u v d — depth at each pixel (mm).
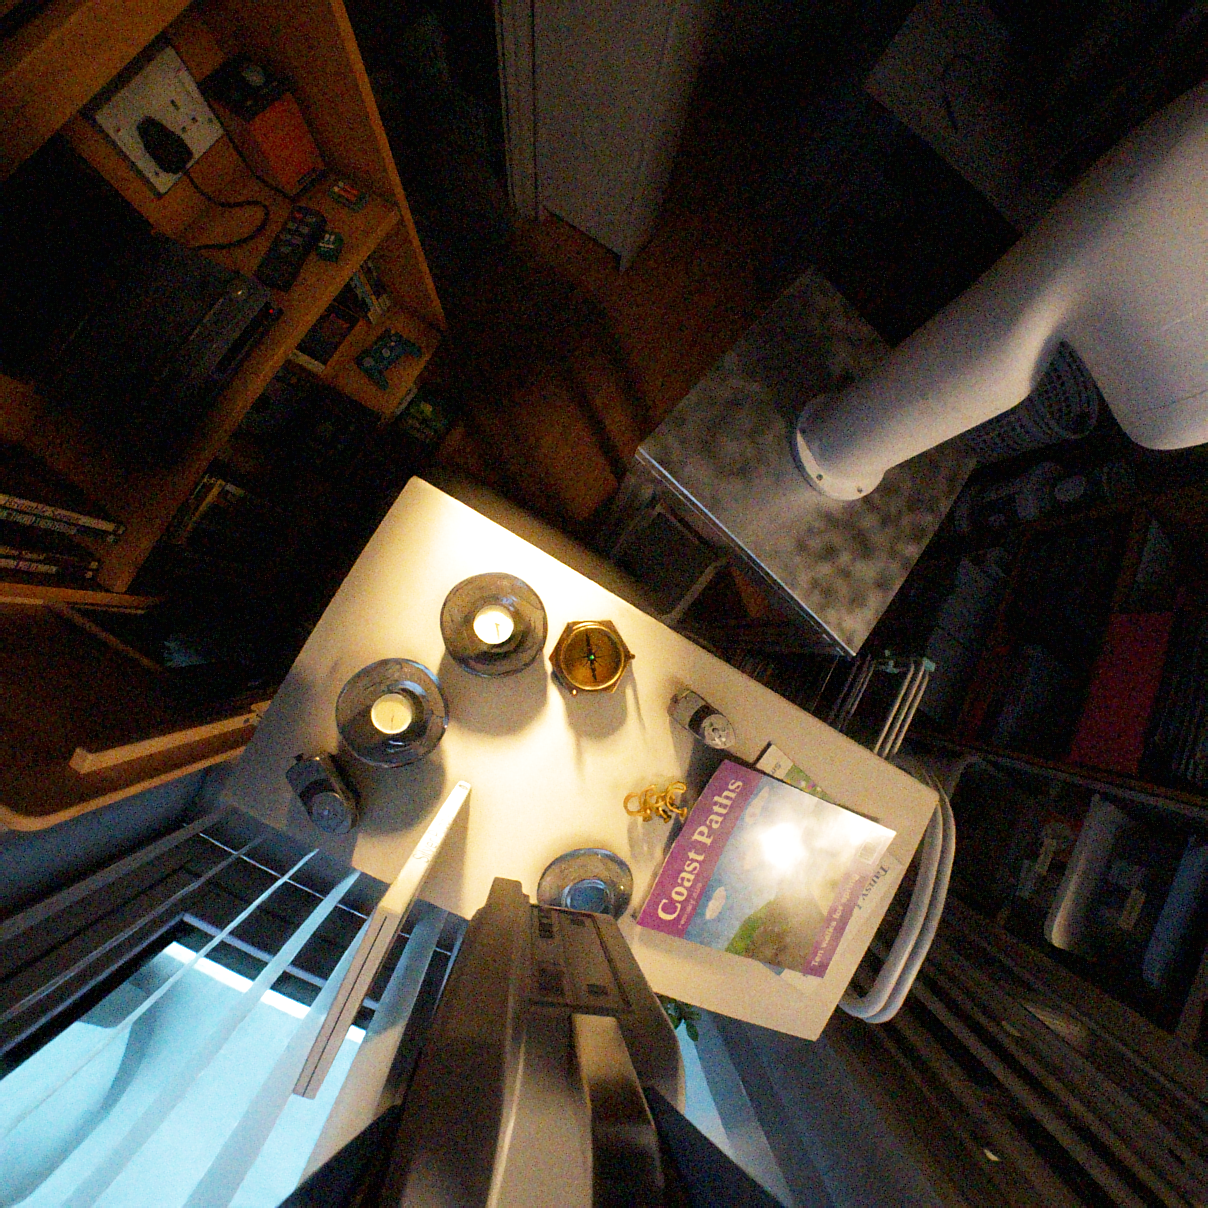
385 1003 463
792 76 1574
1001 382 234
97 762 330
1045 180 867
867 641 1542
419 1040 512
